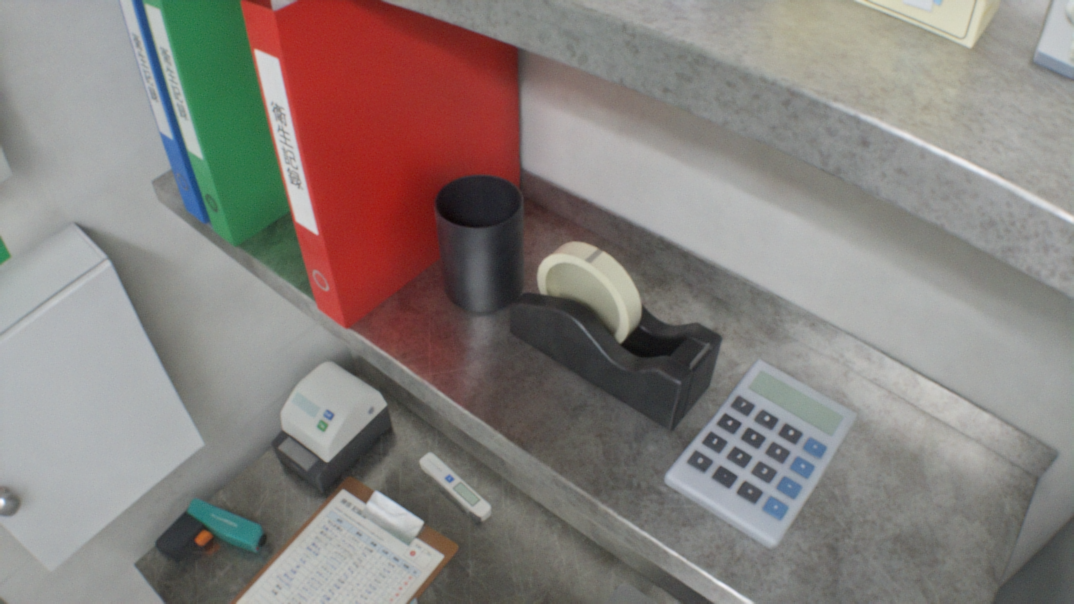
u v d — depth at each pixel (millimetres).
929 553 521
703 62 288
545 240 768
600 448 599
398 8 549
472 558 1148
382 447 1290
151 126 877
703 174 641
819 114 267
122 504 963
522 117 749
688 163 645
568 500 594
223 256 1076
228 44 644
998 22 324
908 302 570
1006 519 535
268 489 1231
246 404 1263
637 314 607
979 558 514
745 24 302
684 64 295
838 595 504
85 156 819
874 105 259
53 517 867
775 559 527
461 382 646
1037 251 234
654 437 605
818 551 530
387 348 673
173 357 1083
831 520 547
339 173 588
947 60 289
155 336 1037
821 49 288
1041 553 583
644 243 735
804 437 585
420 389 658
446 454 1280
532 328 652
